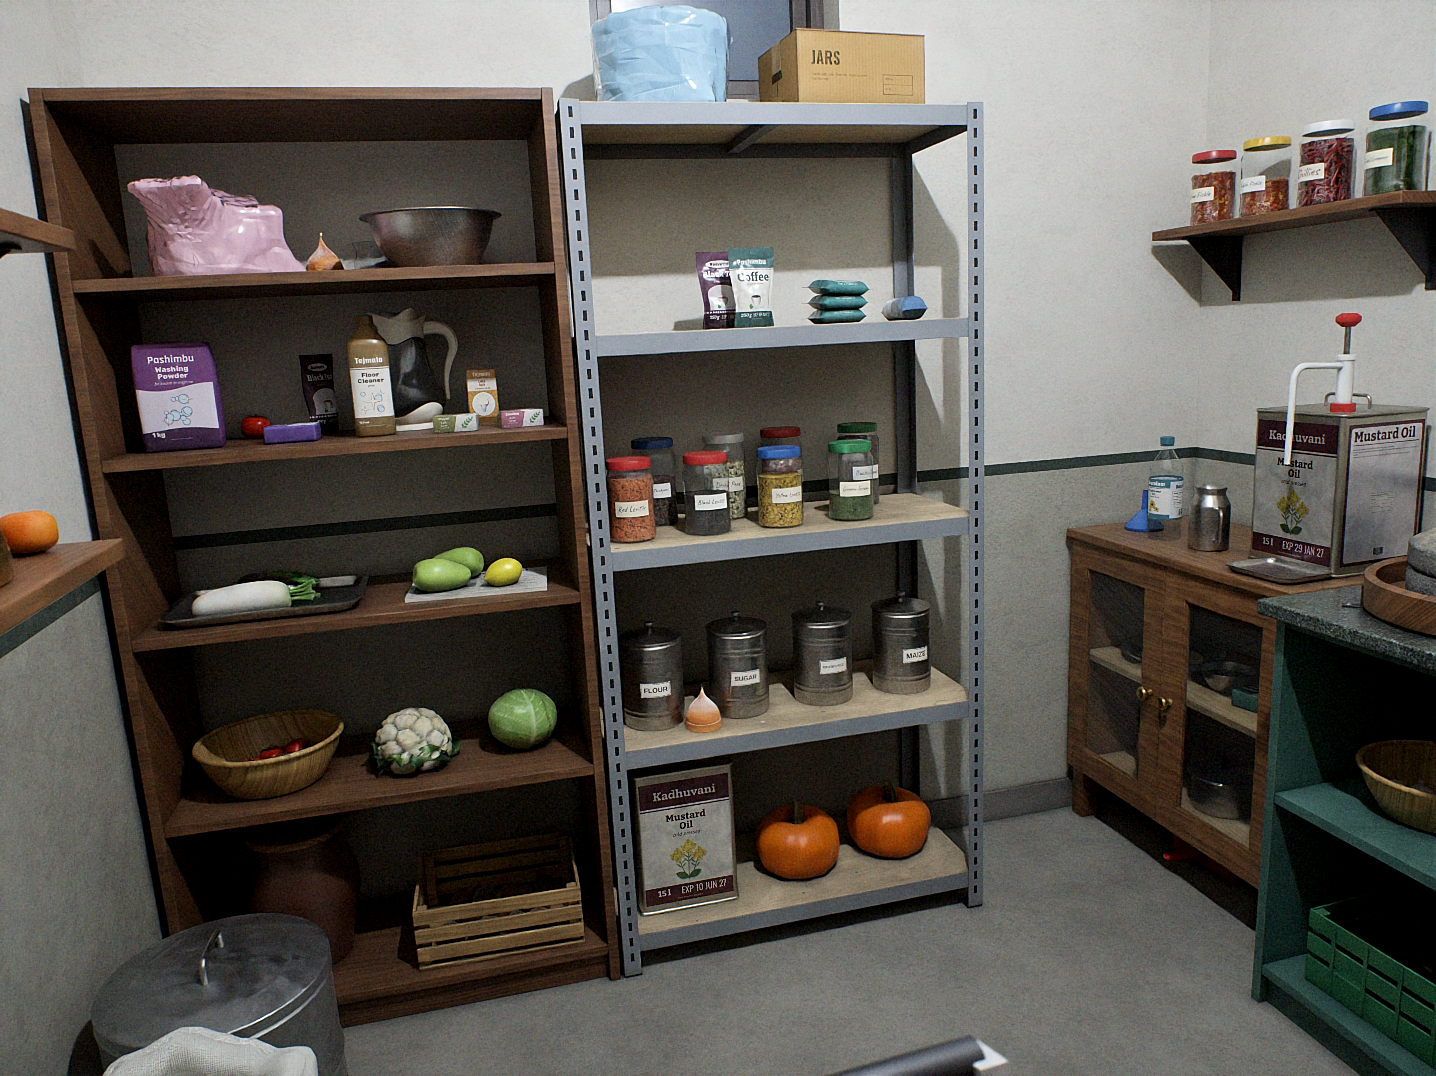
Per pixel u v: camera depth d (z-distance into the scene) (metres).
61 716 1.624
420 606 2.018
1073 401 2.716
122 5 2.013
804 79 2.065
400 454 2.304
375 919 2.368
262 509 2.249
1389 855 1.711
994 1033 2.006
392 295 2.239
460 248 1.959
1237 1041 1.942
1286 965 2.021
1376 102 2.179
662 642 2.227
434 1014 2.153
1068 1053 1.938
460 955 2.172
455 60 2.187
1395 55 2.123
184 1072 1.261
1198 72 2.639
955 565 2.713
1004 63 2.501
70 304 1.743
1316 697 1.941
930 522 2.238
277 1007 1.473
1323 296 2.368
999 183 2.553
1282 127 2.433
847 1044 1.998
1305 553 2.154
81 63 2.013
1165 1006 2.055
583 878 2.507
